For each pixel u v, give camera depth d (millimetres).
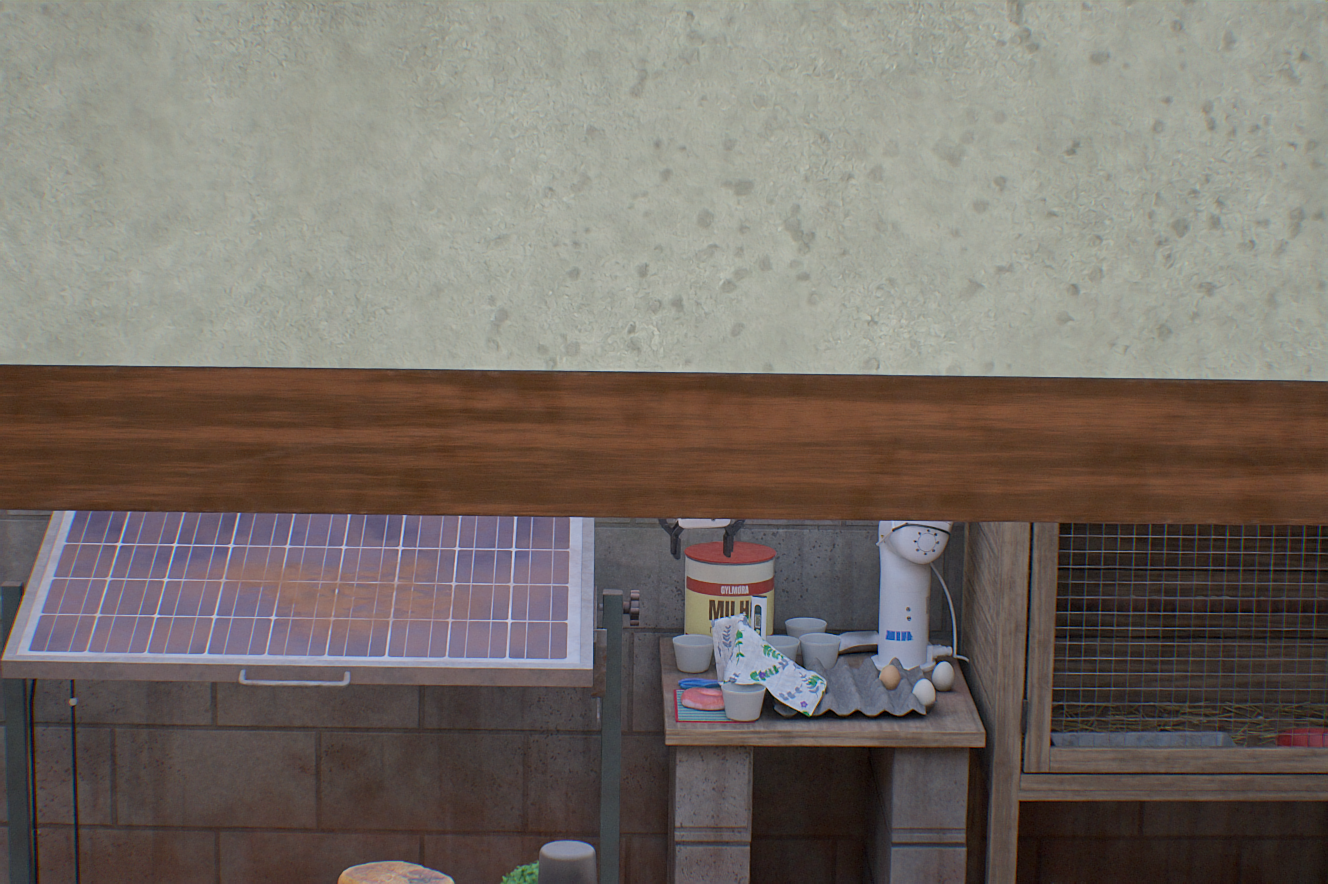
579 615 6061
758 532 6683
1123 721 6581
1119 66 1117
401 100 1114
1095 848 6824
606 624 6179
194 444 1135
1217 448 1143
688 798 6139
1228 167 1124
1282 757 6141
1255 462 1144
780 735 6078
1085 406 1139
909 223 1126
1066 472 1143
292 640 5945
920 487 1143
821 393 1136
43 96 1112
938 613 6722
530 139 1118
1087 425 1140
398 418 1135
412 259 1125
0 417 1132
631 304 1129
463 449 1137
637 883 6817
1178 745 6311
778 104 1117
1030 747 6126
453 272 1126
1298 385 1139
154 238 1121
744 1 1111
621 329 1131
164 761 6748
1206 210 1127
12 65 1109
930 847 6170
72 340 1127
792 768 6777
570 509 1142
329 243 1123
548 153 1119
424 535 6356
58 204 1119
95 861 6785
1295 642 6716
